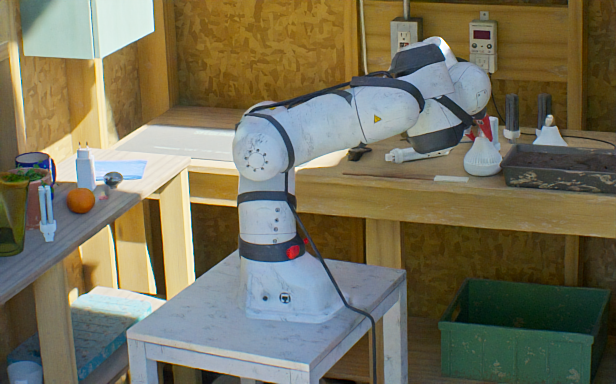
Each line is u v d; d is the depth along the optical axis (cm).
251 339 264.5
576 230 328.5
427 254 405.1
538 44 372.4
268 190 273.8
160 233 418.1
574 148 340.0
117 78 394.6
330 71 401.2
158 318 275.0
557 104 381.4
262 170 262.4
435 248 403.8
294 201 275.2
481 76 280.3
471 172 339.1
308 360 255.1
